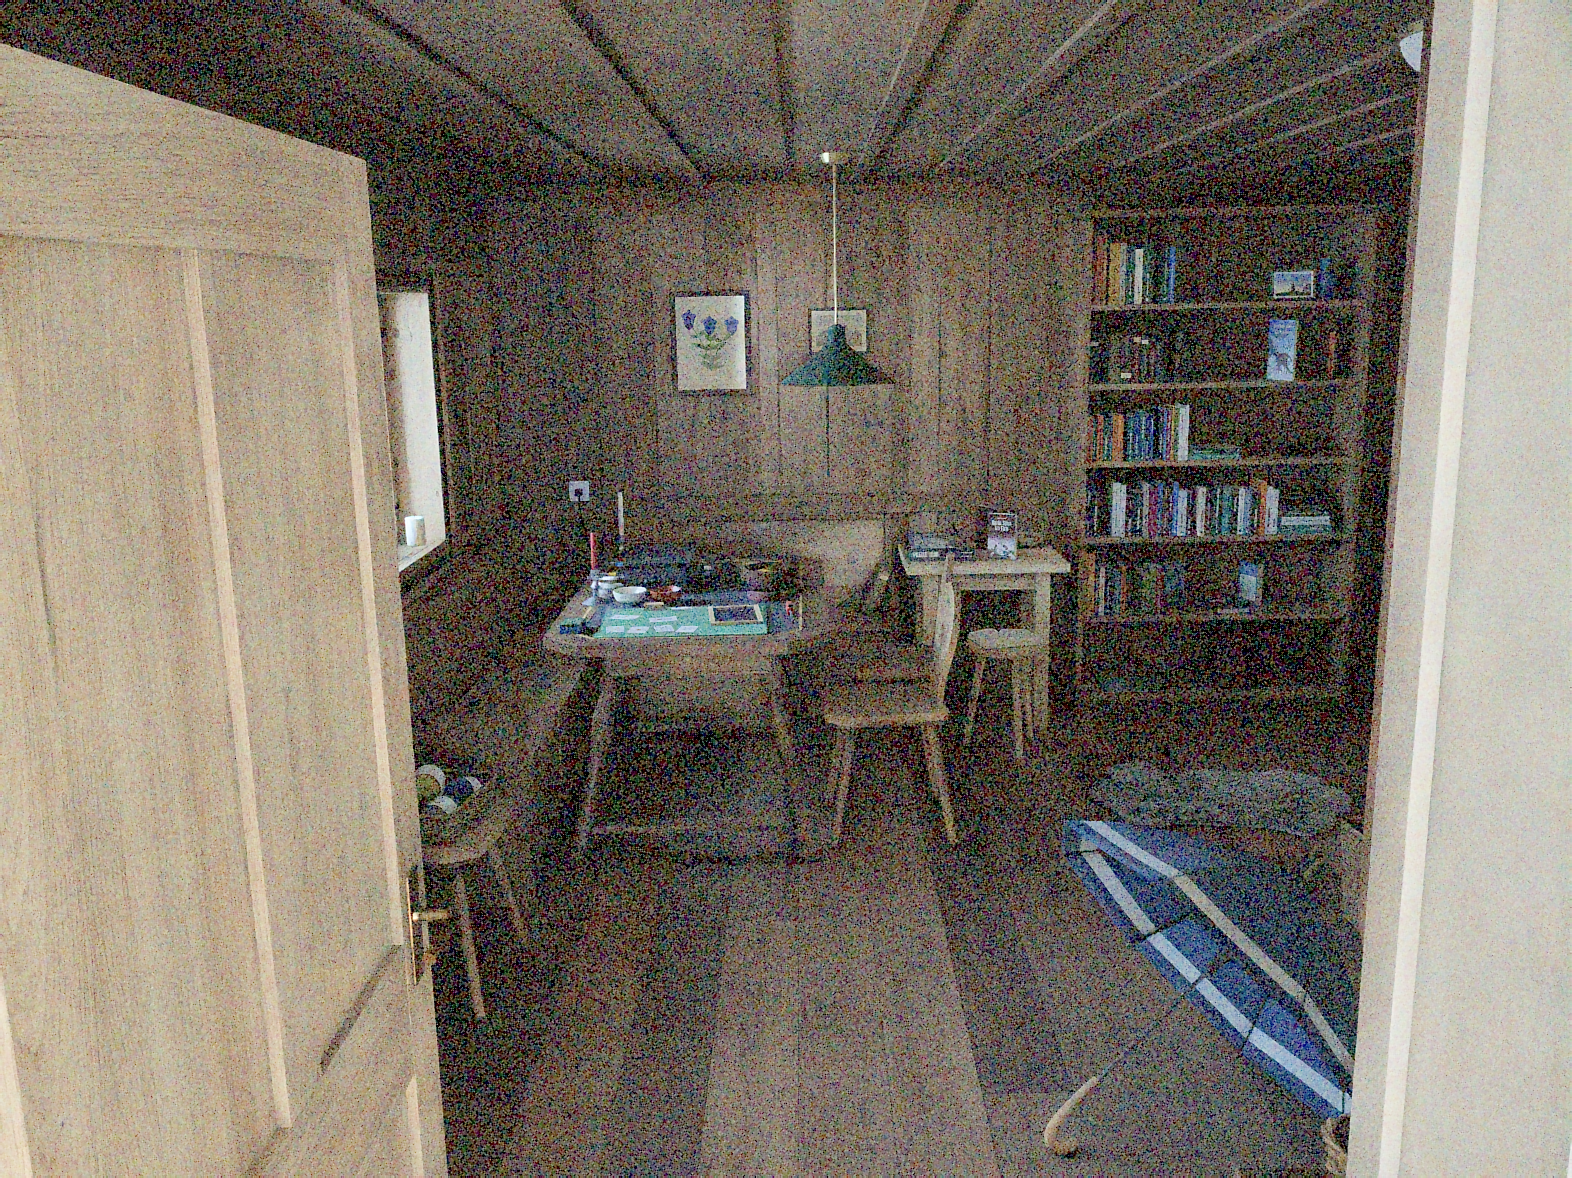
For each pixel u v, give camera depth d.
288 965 1.331
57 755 0.927
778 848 4.515
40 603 0.909
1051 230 5.719
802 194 5.695
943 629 4.596
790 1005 3.507
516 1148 2.935
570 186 5.666
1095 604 5.792
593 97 3.281
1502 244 0.659
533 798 4.223
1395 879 0.764
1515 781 0.655
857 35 2.574
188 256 1.156
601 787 4.753
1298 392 5.862
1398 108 3.776
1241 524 5.716
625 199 5.707
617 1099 3.108
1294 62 2.977
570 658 5.185
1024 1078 3.160
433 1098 1.828
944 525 5.998
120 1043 1.032
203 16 2.294
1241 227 5.718
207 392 1.180
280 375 1.371
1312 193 5.676
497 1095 3.133
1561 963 0.618
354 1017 1.535
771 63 2.766
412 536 4.726
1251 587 5.914
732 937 3.888
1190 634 6.091
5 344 0.875
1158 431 5.639
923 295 5.790
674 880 4.280
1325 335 5.805
